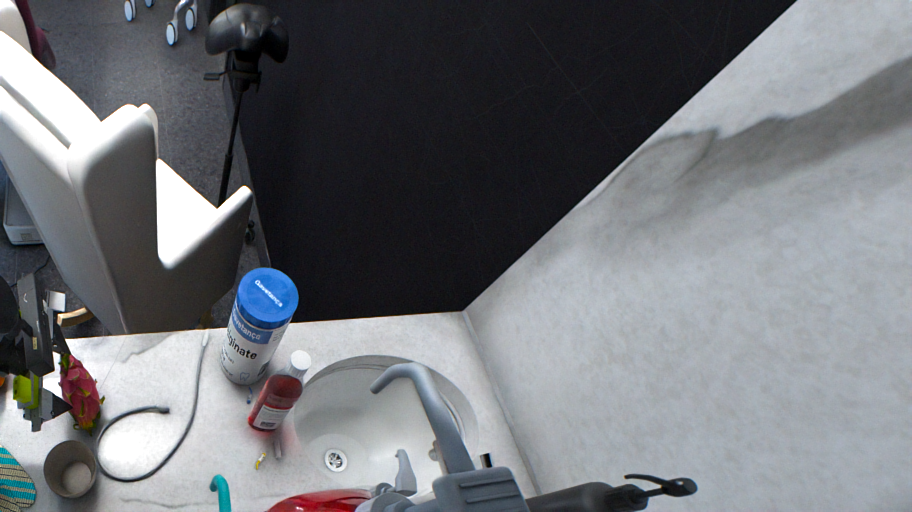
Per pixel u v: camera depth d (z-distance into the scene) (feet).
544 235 1.779
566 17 1.649
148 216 2.967
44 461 1.886
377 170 2.948
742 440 1.235
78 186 2.418
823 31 1.043
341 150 3.882
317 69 4.233
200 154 7.365
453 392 2.113
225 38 4.104
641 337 1.464
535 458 1.893
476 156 2.115
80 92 7.899
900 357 0.970
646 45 1.407
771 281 1.157
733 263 1.227
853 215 1.019
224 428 1.967
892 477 0.991
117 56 8.334
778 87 1.120
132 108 2.382
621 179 1.489
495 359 2.067
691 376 1.339
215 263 4.292
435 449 1.669
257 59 4.223
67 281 5.043
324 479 1.889
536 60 1.778
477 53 2.066
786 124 1.111
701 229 1.291
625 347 1.514
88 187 2.396
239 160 7.220
